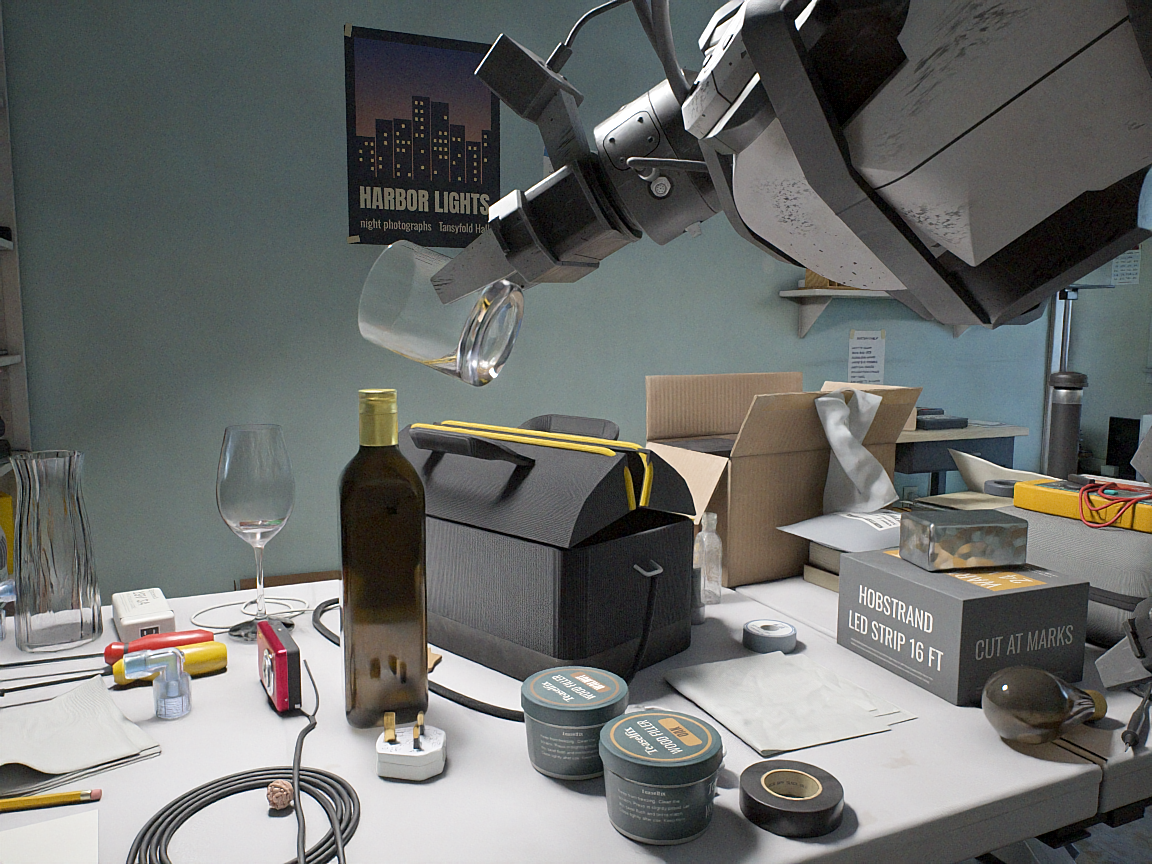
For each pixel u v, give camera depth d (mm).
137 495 2403
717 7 2903
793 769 638
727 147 270
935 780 660
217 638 950
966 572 865
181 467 2437
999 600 794
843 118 234
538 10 2675
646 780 565
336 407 2579
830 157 234
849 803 628
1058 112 195
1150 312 6270
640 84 2829
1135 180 218
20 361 2233
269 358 2493
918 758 694
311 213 2492
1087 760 692
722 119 269
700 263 2986
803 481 1189
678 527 893
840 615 937
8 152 2184
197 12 2327
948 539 861
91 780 653
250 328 2465
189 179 2365
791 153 276
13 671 857
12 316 2226
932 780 660
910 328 3364
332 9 2453
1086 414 6767
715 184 352
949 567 864
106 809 614
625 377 2926
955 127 209
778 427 1128
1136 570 888
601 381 2895
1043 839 686
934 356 3425
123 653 861
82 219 2280
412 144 2577
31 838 579
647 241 2901
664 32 276
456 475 918
